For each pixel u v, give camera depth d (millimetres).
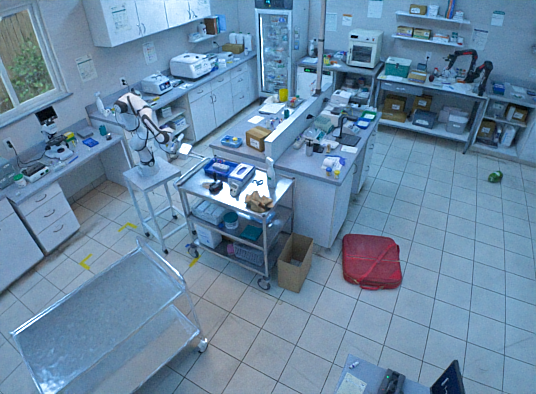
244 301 2684
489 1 3710
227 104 5038
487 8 3769
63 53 3132
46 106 3121
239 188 2494
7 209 2534
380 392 1386
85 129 3509
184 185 2545
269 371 2229
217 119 4916
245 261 2745
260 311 2607
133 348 2131
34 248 2854
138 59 4017
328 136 3019
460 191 3737
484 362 2174
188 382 2175
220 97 4823
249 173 2571
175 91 4055
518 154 4083
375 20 4563
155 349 2128
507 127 4220
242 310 2619
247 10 5429
